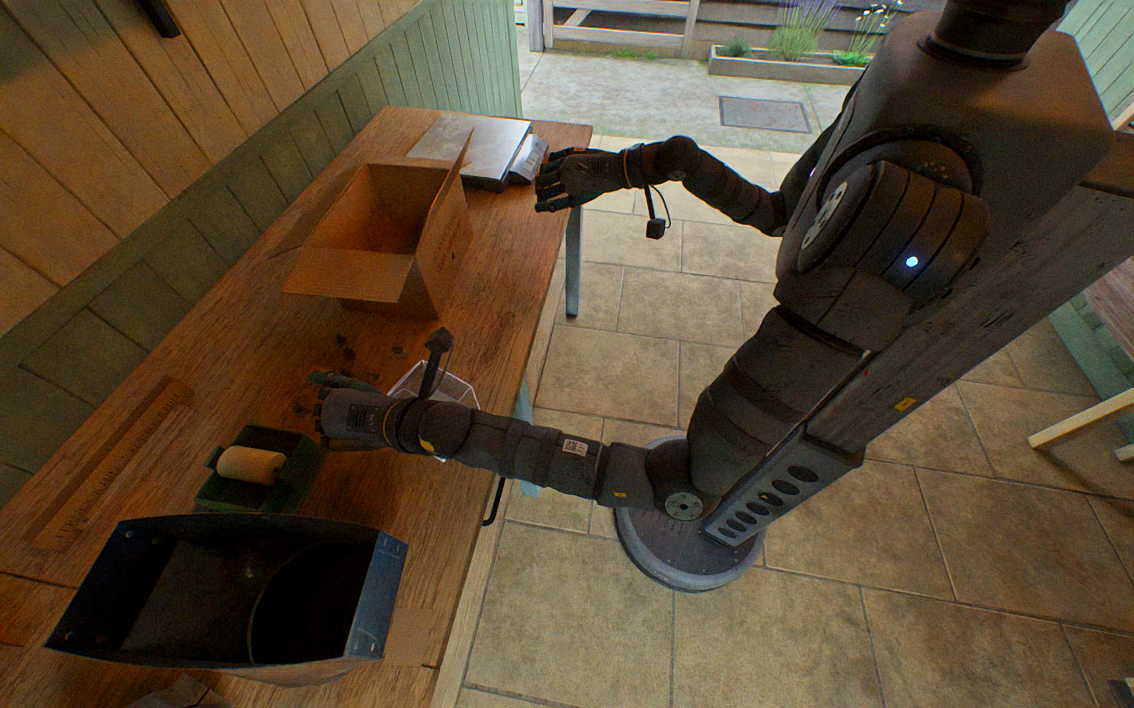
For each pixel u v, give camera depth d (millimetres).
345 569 576
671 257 2229
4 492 622
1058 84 309
